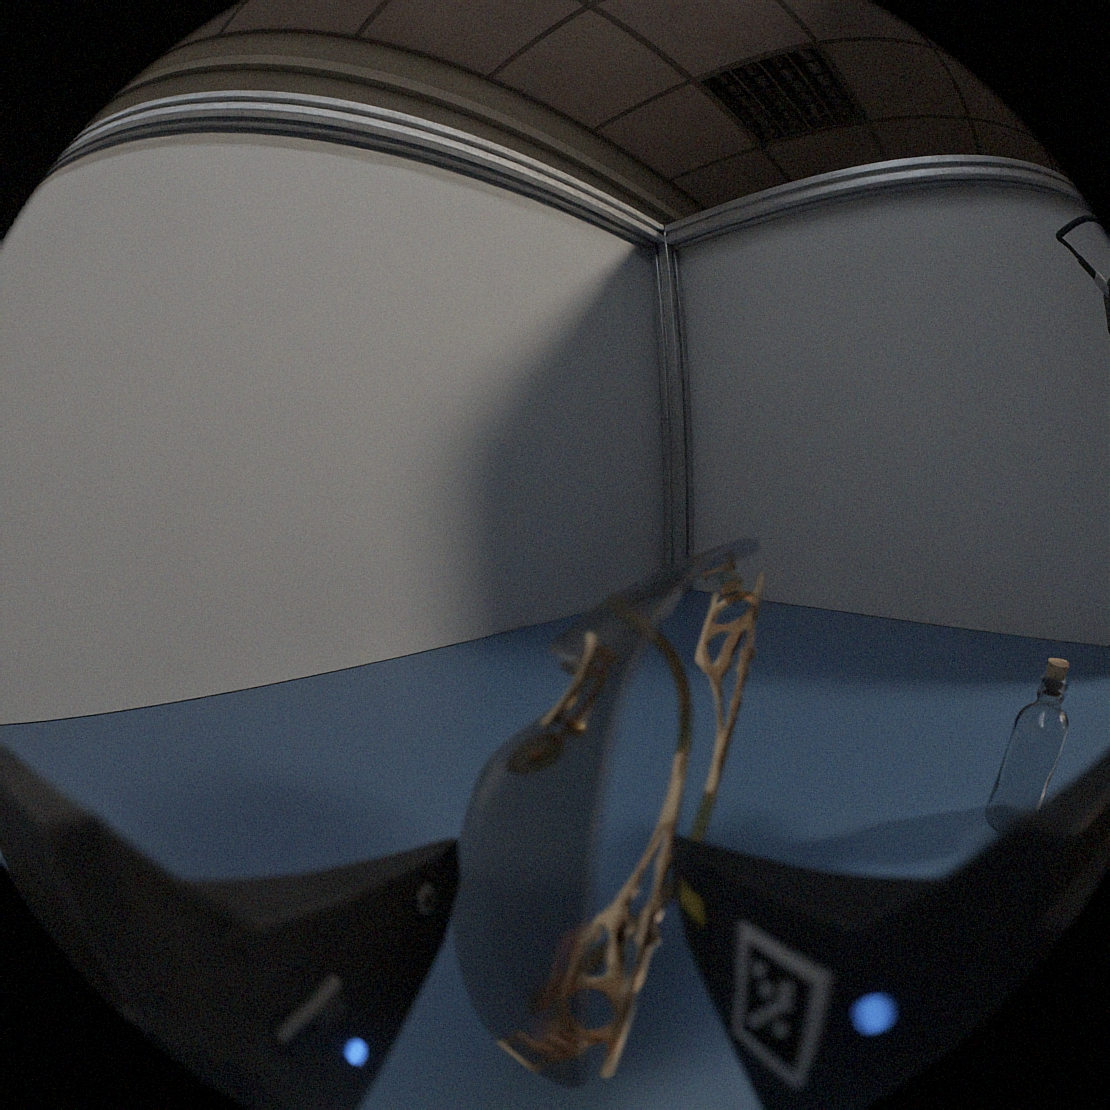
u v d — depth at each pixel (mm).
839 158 1558
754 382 717
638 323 771
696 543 846
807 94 1208
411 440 529
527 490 645
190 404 363
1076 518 354
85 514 300
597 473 730
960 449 484
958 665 392
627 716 381
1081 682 267
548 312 642
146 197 269
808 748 300
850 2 385
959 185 362
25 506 248
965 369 456
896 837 188
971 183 341
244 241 365
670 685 440
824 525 659
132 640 338
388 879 53
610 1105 76
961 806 192
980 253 386
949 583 516
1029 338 366
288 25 632
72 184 173
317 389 450
